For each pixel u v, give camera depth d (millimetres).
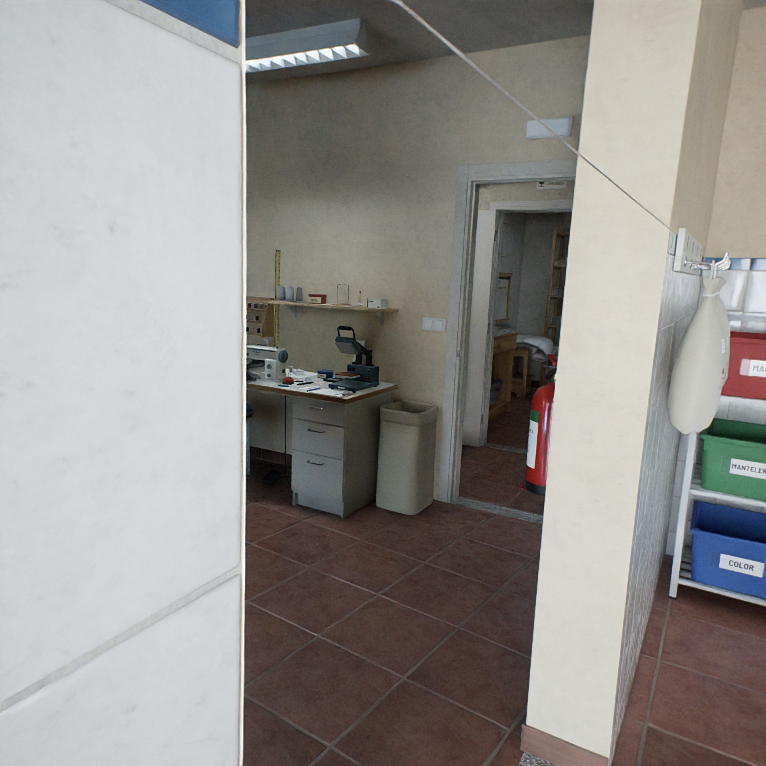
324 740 2005
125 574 213
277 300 4459
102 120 185
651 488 2133
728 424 3189
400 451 3815
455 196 3797
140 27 193
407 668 2376
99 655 210
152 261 207
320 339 4430
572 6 2993
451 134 3758
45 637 191
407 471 3802
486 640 2581
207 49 217
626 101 1612
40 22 167
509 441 5698
